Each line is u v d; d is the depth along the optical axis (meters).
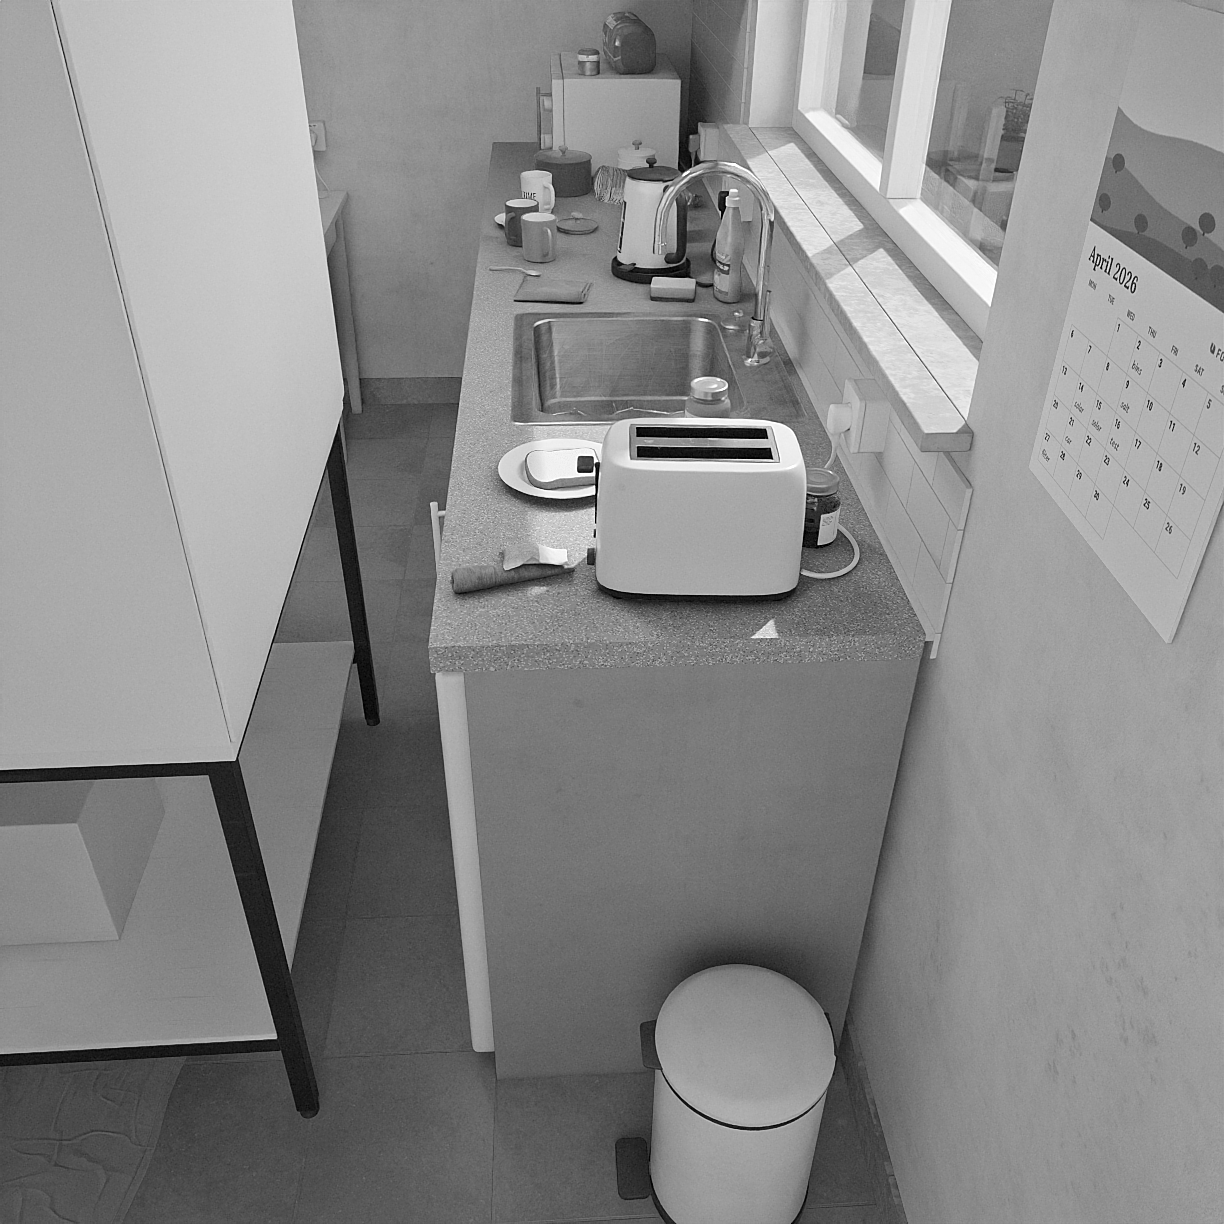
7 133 0.951
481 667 1.391
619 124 3.126
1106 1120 1.012
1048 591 1.103
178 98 1.207
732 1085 1.475
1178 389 0.858
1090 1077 1.041
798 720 1.475
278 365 1.640
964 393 1.372
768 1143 1.491
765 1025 1.537
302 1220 1.694
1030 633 1.147
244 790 1.446
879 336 1.525
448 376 4.080
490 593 1.466
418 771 2.507
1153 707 0.916
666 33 3.485
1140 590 0.921
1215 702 0.830
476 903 1.670
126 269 1.037
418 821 2.381
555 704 1.433
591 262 2.606
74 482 1.139
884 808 1.579
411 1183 1.743
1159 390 0.885
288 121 1.760
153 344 1.104
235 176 1.432
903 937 1.596
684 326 2.318
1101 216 0.970
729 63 2.812
